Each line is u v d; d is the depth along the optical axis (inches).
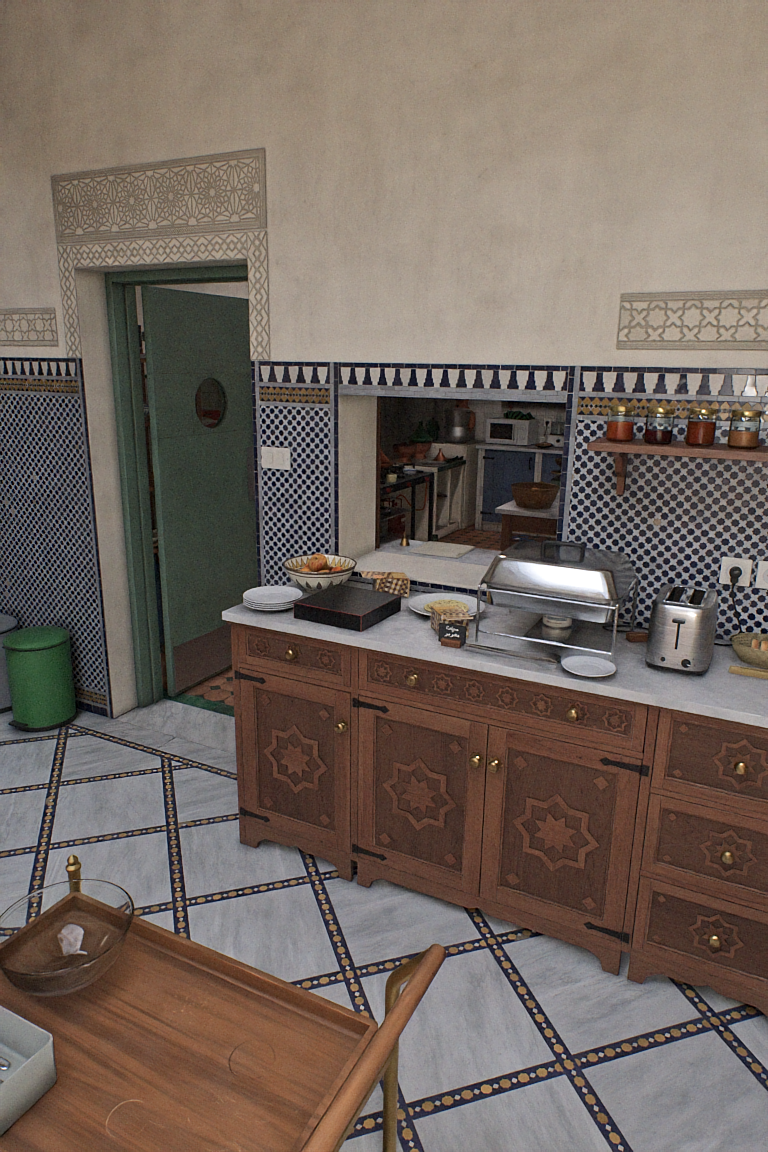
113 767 131.64
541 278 94.22
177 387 147.38
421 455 318.03
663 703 77.53
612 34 84.85
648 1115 71.80
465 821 92.89
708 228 84.96
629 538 96.51
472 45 91.67
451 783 92.75
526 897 91.29
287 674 100.10
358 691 95.55
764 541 89.56
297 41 101.34
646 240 88.02
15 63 123.40
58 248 128.04
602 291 91.40
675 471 92.22
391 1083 45.73
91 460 136.13
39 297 132.74
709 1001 84.86
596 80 86.59
